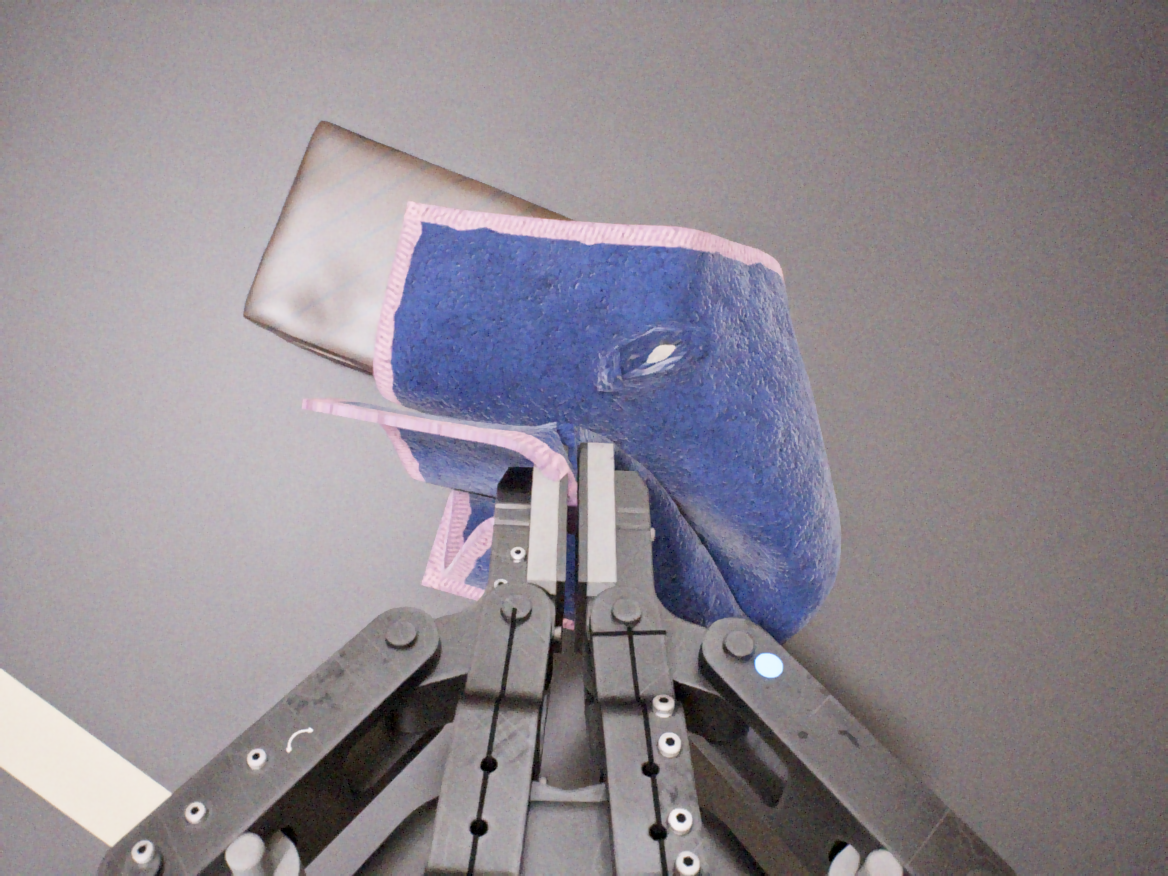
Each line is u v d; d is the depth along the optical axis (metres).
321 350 0.232
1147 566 0.274
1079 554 0.273
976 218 0.276
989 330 0.275
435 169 0.227
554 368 0.210
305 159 0.225
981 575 0.272
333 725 0.139
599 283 0.204
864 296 0.273
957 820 0.132
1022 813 0.270
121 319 0.262
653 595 0.165
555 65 0.271
